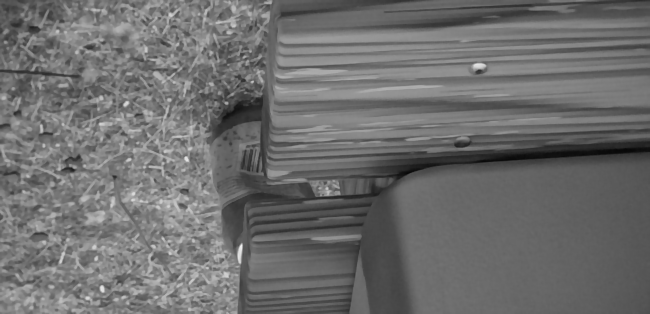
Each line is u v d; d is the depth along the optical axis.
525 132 0.722
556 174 0.707
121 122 1.294
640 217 0.697
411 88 0.690
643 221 0.696
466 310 0.666
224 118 1.303
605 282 0.678
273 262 0.769
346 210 0.769
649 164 0.713
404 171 0.731
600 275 0.680
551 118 0.717
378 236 0.703
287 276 0.779
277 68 0.672
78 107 1.275
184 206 1.383
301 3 0.669
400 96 0.693
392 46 0.670
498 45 0.677
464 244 0.684
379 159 0.723
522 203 0.697
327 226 0.763
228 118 1.294
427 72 0.684
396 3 0.673
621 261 0.684
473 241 0.685
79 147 1.310
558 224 0.693
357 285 0.744
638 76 0.703
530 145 0.729
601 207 0.699
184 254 1.433
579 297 0.673
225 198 1.256
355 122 0.702
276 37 0.662
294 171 0.722
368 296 0.717
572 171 0.709
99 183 1.347
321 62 0.671
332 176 0.728
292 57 0.667
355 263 0.778
